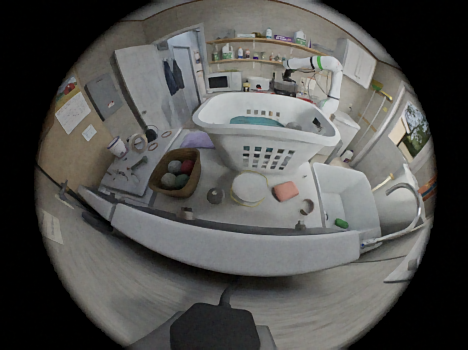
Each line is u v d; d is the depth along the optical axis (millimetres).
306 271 140
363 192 493
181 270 242
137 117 1150
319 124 728
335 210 685
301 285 185
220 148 342
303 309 82
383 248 194
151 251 319
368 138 1017
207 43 708
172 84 1477
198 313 51
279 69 1059
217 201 390
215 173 462
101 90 373
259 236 187
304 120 400
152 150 543
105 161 541
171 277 174
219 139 295
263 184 360
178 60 1455
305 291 146
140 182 427
